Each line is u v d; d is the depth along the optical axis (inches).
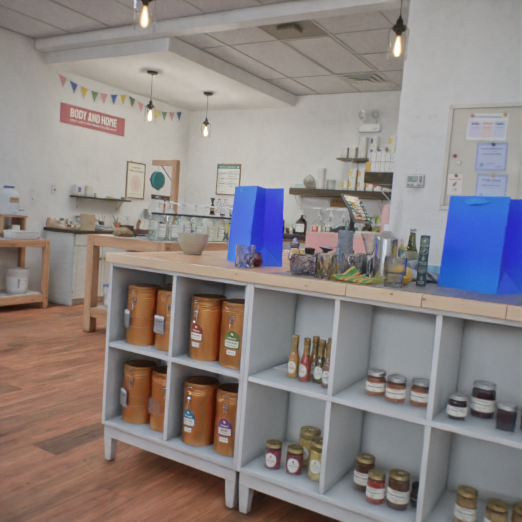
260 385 93.44
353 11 184.25
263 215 100.80
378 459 94.65
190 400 97.25
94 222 275.99
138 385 105.10
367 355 93.63
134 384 105.10
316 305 99.50
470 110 162.72
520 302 73.31
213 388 97.73
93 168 296.47
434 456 78.94
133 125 317.46
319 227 302.45
